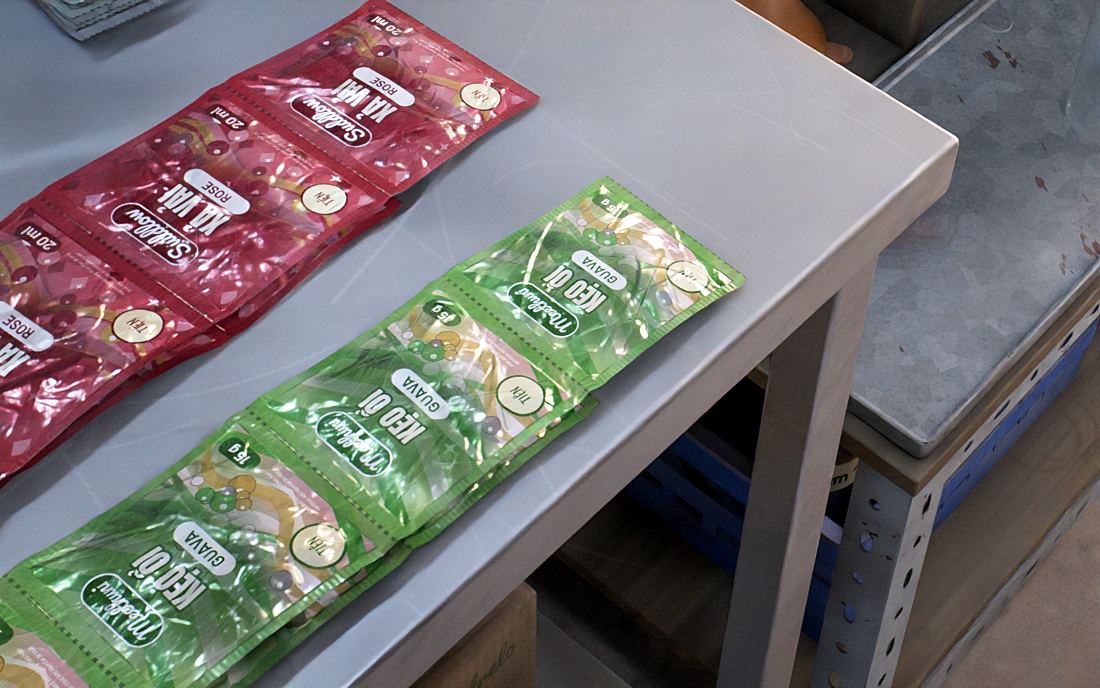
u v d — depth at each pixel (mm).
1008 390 1241
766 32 941
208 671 647
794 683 1447
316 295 790
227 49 888
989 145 1391
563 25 927
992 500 1587
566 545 1509
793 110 903
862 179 875
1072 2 1522
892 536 1219
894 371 1229
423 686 1076
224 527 686
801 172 874
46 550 679
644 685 1520
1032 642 1589
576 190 849
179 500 693
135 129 846
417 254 812
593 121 882
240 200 805
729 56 925
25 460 704
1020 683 1561
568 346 770
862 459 1198
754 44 934
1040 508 1587
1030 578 1633
